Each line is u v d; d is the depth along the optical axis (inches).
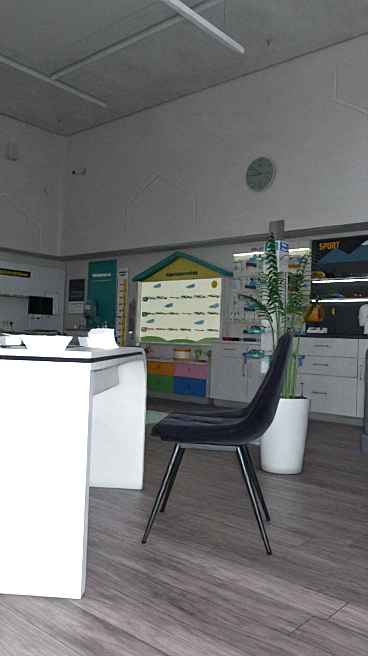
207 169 277.11
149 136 305.19
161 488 86.74
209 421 93.95
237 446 86.73
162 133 298.76
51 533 67.10
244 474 85.60
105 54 244.71
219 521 97.09
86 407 67.24
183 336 300.78
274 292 137.65
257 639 59.06
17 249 330.64
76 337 337.80
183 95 288.62
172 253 311.57
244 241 275.95
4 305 339.79
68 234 348.90
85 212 338.78
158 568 76.34
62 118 325.26
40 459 67.45
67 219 350.25
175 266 307.41
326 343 226.65
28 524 67.33
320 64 238.49
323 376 226.88
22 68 261.86
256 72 260.21
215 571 76.04
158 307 313.97
